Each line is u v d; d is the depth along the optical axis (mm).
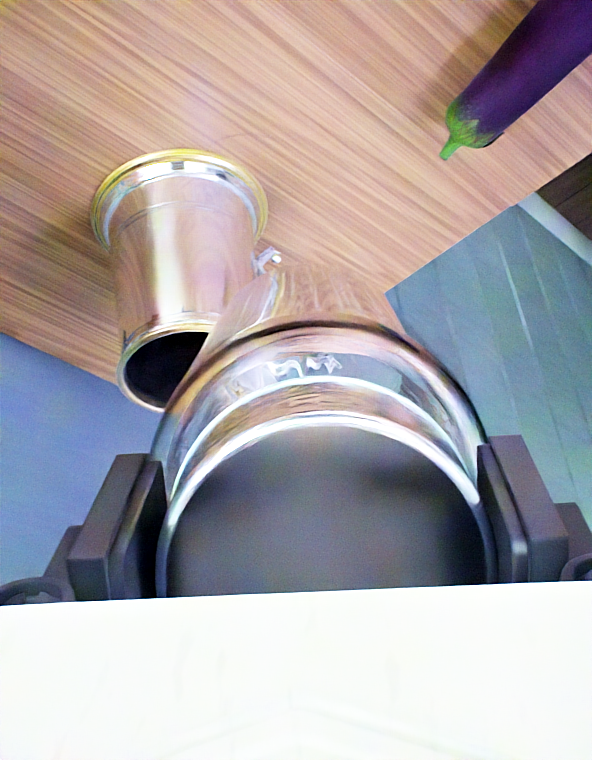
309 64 589
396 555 150
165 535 151
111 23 553
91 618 101
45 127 603
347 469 148
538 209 1943
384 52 587
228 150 633
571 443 1492
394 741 80
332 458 148
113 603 103
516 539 140
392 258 726
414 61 594
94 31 556
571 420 1537
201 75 587
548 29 545
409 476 148
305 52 582
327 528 150
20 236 671
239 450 148
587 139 655
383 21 571
